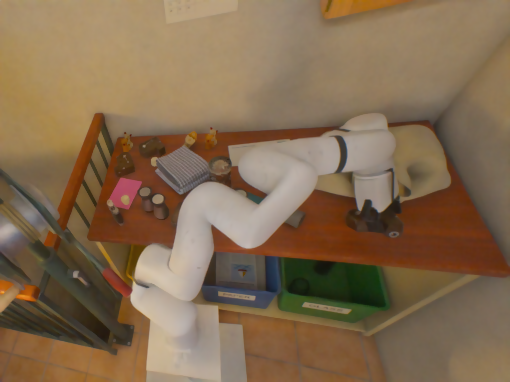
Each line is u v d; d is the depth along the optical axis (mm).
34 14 1043
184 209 633
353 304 1181
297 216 908
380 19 842
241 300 1460
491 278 827
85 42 1083
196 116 1234
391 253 829
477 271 768
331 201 958
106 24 1013
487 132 854
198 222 624
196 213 626
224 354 1473
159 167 1176
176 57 1050
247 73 1038
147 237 1070
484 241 795
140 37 1022
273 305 1495
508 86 811
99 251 2621
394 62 918
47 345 1757
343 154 609
